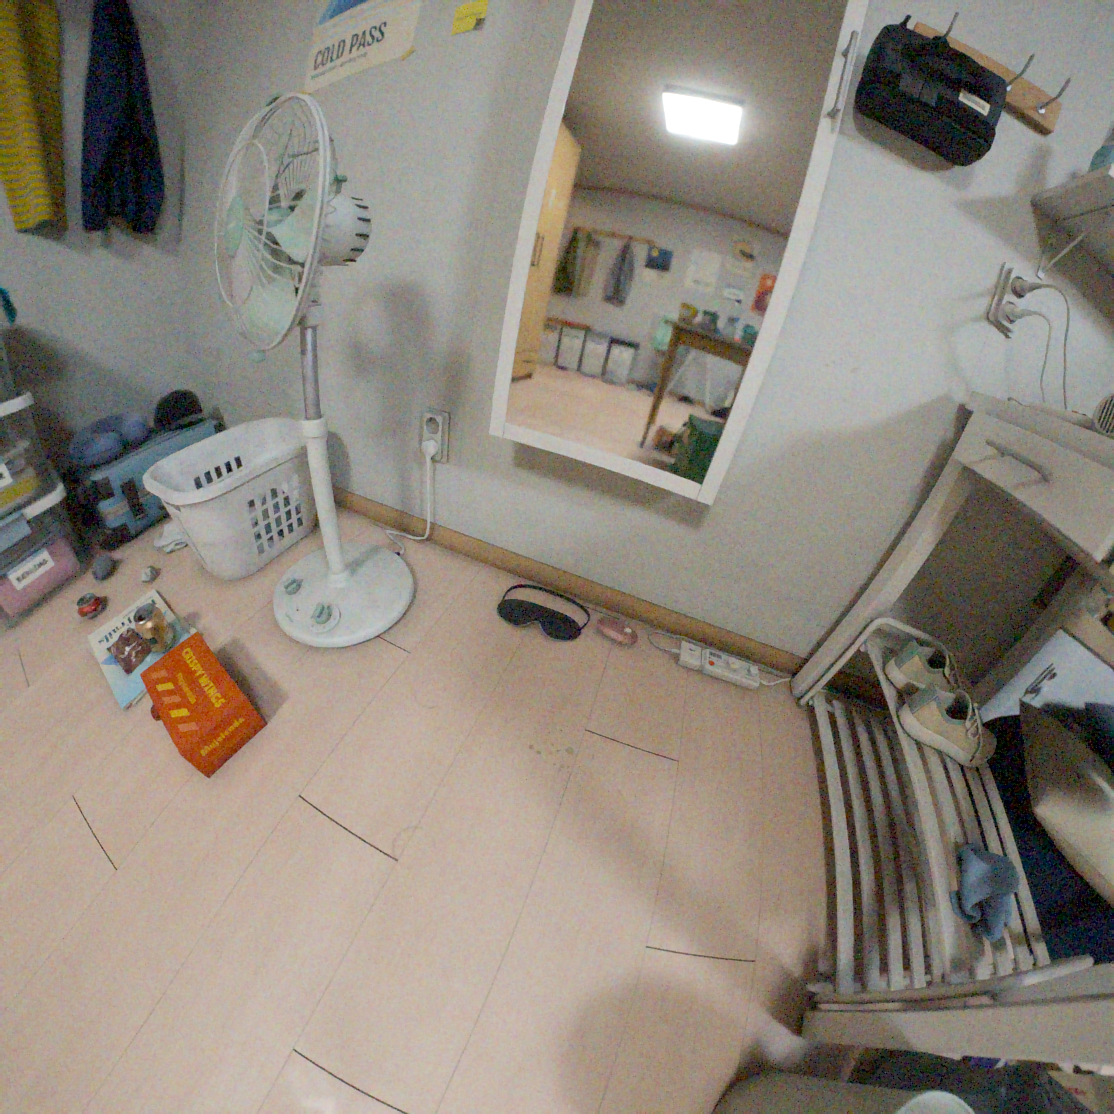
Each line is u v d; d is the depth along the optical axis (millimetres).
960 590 571
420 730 556
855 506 585
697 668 782
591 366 503
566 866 435
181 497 467
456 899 369
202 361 868
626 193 349
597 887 417
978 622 582
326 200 222
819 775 608
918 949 264
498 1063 203
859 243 351
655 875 439
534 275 447
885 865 401
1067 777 259
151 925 170
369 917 317
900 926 306
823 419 530
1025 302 251
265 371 818
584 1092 182
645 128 285
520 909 376
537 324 488
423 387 725
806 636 770
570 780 546
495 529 877
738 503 666
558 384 532
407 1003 243
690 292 406
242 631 590
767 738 670
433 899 361
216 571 645
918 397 441
